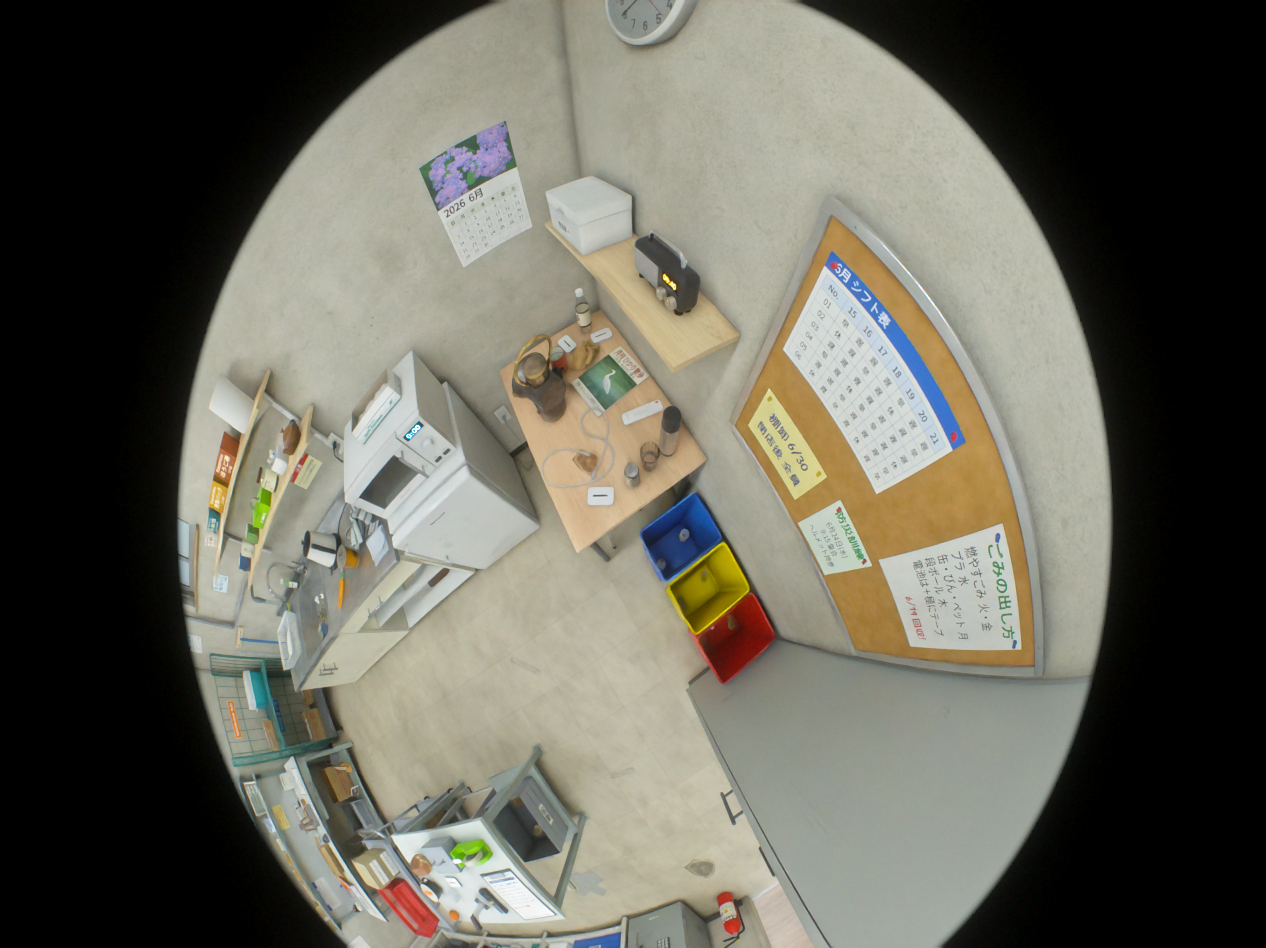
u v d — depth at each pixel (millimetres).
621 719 1502
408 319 678
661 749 1462
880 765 311
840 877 177
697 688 1374
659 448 1062
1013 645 131
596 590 1659
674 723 1498
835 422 423
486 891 559
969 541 222
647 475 1060
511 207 613
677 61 136
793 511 680
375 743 1326
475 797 1327
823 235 241
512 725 1473
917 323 193
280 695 754
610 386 1133
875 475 382
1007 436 123
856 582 539
